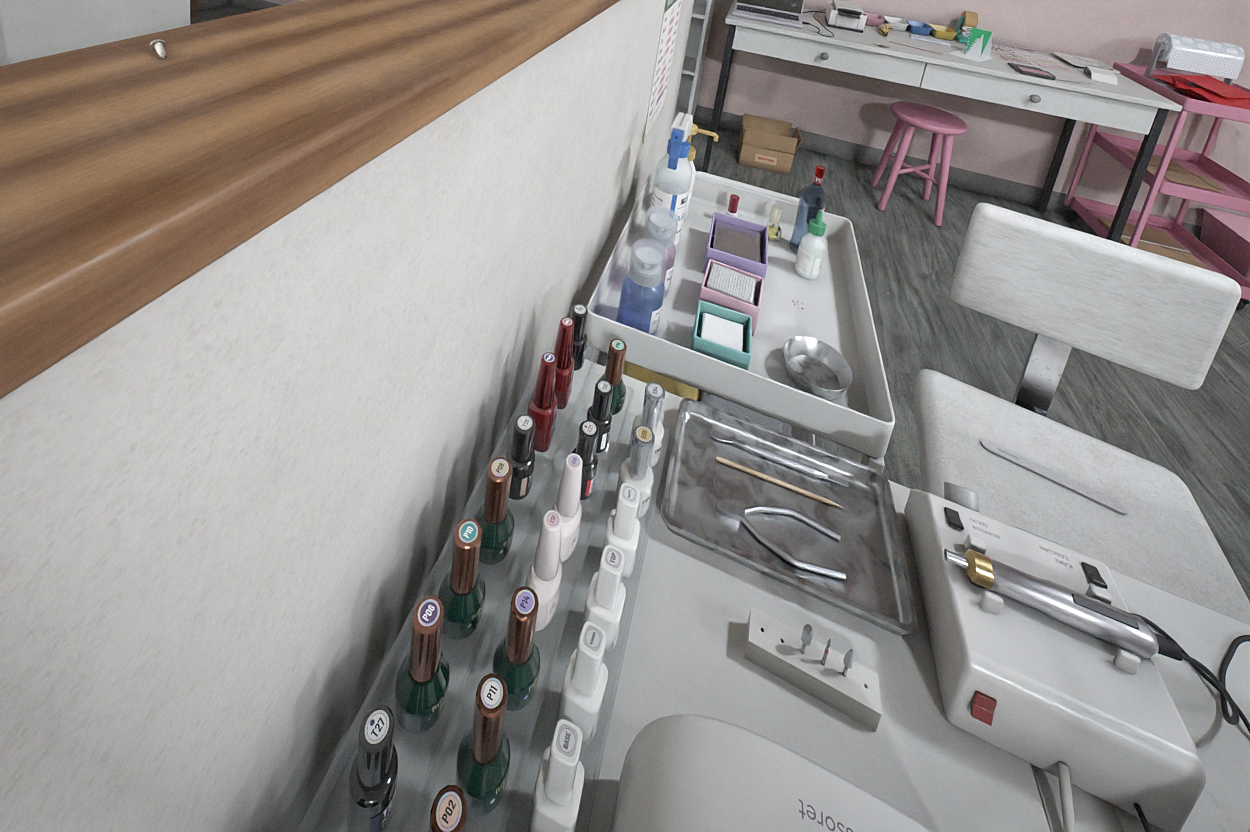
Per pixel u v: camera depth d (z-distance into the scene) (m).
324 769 0.339
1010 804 0.366
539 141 0.497
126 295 0.150
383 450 0.333
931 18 2.786
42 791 0.171
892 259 2.206
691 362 0.668
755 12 2.622
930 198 2.720
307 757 0.317
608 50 0.675
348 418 0.291
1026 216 0.972
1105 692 0.378
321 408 0.267
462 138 0.354
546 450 0.477
